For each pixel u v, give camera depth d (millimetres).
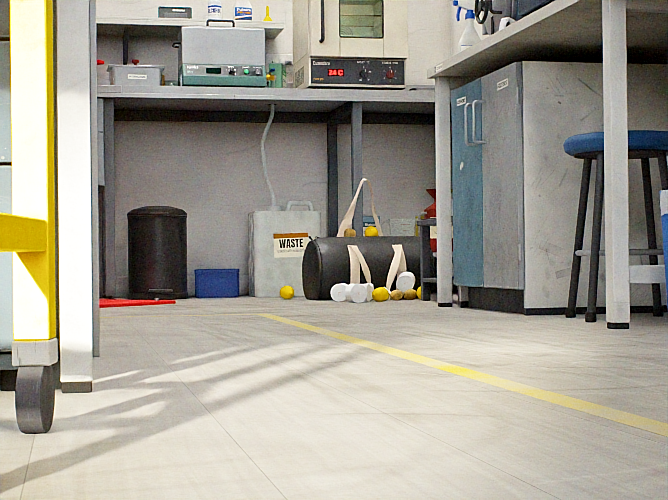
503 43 3361
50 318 1169
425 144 5758
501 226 3475
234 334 2665
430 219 4398
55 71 2090
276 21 5335
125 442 1110
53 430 1193
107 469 968
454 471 941
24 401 1143
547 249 3364
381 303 4331
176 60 5517
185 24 5252
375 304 4247
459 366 1833
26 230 1077
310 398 1439
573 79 3384
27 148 1162
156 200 5493
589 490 859
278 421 1240
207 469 963
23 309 1161
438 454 1023
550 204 3367
